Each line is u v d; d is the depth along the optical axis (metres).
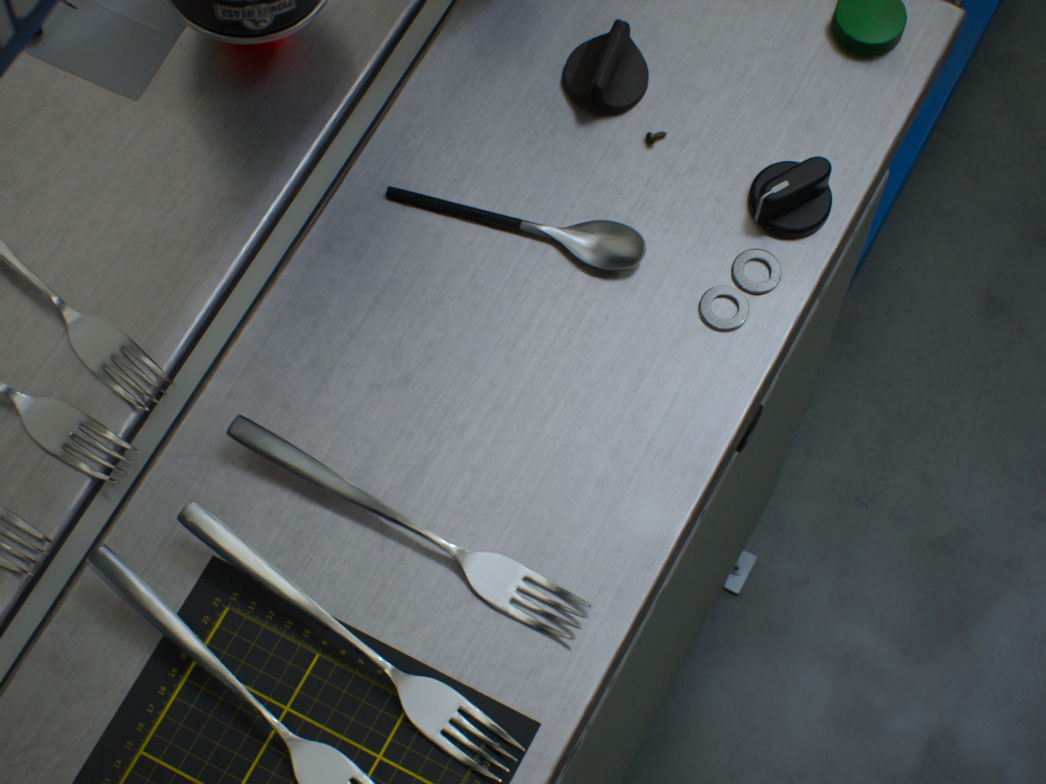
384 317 1.108
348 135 1.158
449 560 1.056
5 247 1.105
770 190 1.116
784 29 1.186
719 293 1.117
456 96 1.163
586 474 1.077
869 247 1.840
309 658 1.032
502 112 1.160
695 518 1.080
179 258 1.119
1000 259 2.043
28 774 1.008
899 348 2.002
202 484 1.069
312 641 1.035
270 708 1.021
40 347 1.096
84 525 1.064
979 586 1.910
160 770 1.008
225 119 1.153
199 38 1.173
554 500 1.071
